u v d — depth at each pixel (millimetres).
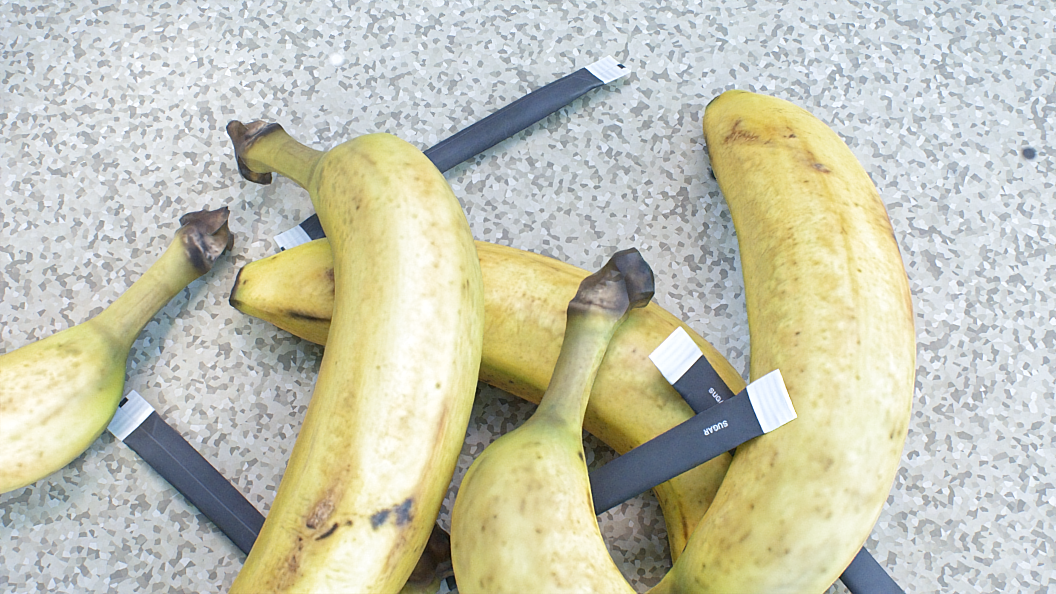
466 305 390
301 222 470
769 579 373
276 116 484
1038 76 487
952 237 467
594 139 480
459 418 389
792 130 433
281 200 473
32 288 463
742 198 428
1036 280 462
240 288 439
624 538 433
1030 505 436
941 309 458
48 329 458
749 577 374
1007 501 437
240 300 438
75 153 479
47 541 434
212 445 444
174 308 460
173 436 439
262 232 469
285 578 382
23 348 427
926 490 438
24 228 470
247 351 455
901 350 385
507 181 475
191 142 481
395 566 383
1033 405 447
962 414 446
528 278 424
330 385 389
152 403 449
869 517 374
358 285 393
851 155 432
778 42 493
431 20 496
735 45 492
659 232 468
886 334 385
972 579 428
